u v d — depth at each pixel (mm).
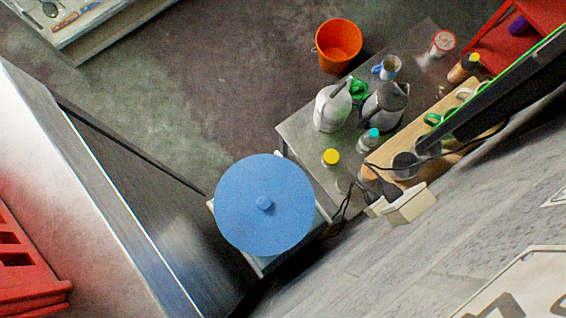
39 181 619
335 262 1004
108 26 2512
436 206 698
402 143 1133
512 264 270
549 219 297
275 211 1120
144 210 853
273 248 1100
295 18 2639
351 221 2215
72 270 593
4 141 631
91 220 608
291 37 2612
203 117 2497
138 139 2465
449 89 1742
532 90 583
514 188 445
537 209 334
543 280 224
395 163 1118
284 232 1109
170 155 2447
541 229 290
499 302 236
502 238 329
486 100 575
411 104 1726
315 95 2534
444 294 313
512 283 246
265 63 2574
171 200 1216
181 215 1199
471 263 327
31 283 520
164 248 796
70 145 699
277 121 2497
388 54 1772
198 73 2555
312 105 1721
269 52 2589
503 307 228
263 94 2532
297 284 1164
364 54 2593
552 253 245
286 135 1693
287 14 2645
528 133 731
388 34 2623
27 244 579
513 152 655
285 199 1127
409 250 540
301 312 694
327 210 2111
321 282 852
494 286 259
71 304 583
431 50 1729
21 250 555
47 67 2553
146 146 2457
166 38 2601
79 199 614
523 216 342
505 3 1466
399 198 796
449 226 501
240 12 2644
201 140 2468
